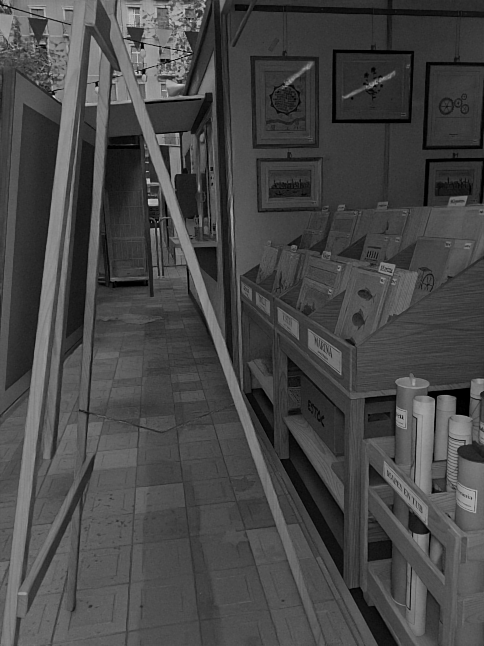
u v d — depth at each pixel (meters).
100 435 2.776
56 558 1.770
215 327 1.077
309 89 3.086
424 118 3.235
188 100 3.704
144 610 1.522
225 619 1.478
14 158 0.736
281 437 2.403
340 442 1.960
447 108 3.250
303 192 3.204
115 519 1.989
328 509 2.006
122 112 3.919
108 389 3.509
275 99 3.068
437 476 1.312
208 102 3.727
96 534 1.898
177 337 4.955
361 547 1.495
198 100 3.778
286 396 2.367
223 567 1.696
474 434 1.343
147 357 4.282
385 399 1.983
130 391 3.454
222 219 3.424
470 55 3.238
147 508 2.055
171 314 6.137
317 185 3.206
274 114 3.086
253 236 3.232
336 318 1.883
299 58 3.032
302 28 3.044
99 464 2.439
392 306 1.555
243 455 2.481
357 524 1.538
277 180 3.161
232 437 2.686
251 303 2.879
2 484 2.284
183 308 6.512
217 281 4.138
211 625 1.458
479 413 1.327
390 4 3.100
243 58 3.022
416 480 1.246
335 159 3.223
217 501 2.090
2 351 0.789
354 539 1.547
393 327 1.435
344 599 1.537
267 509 2.021
